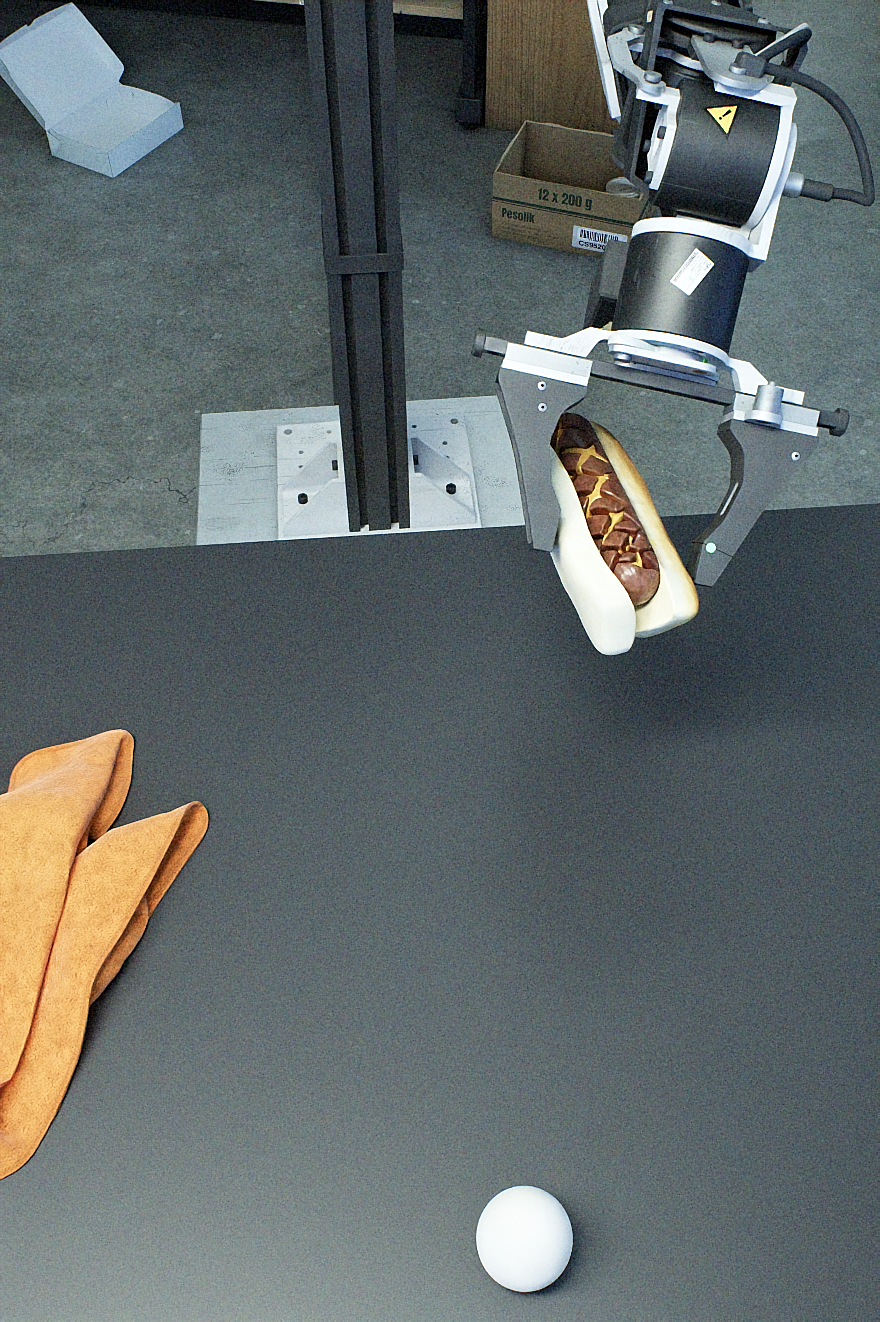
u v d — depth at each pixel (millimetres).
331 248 1022
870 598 853
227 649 830
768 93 576
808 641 831
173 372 2178
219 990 685
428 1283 595
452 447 1346
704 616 844
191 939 704
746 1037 667
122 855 707
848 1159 628
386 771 771
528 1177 624
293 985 687
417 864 731
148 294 2313
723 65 584
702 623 841
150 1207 617
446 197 2499
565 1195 619
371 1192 620
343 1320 586
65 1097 650
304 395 2138
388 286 1064
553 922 708
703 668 817
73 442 2071
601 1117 642
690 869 728
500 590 860
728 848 736
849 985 684
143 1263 601
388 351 1116
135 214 2471
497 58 2538
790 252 2378
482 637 835
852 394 2129
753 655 824
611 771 770
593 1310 588
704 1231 608
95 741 773
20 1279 597
